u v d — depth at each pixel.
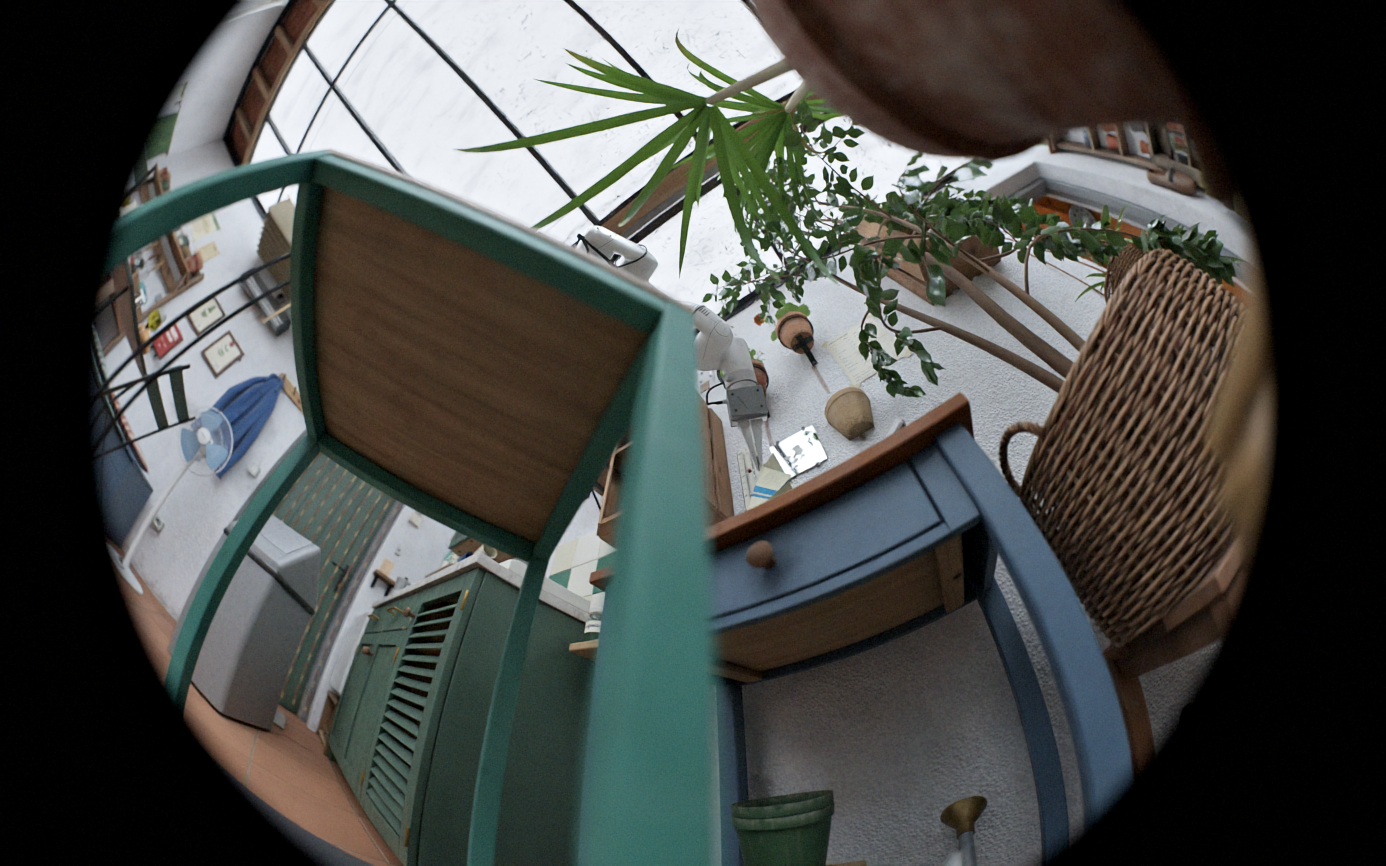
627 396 0.298
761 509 0.439
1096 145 0.663
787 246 0.732
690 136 0.467
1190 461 0.076
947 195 0.869
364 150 1.353
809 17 0.098
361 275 0.250
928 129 0.124
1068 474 0.223
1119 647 0.113
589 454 0.334
